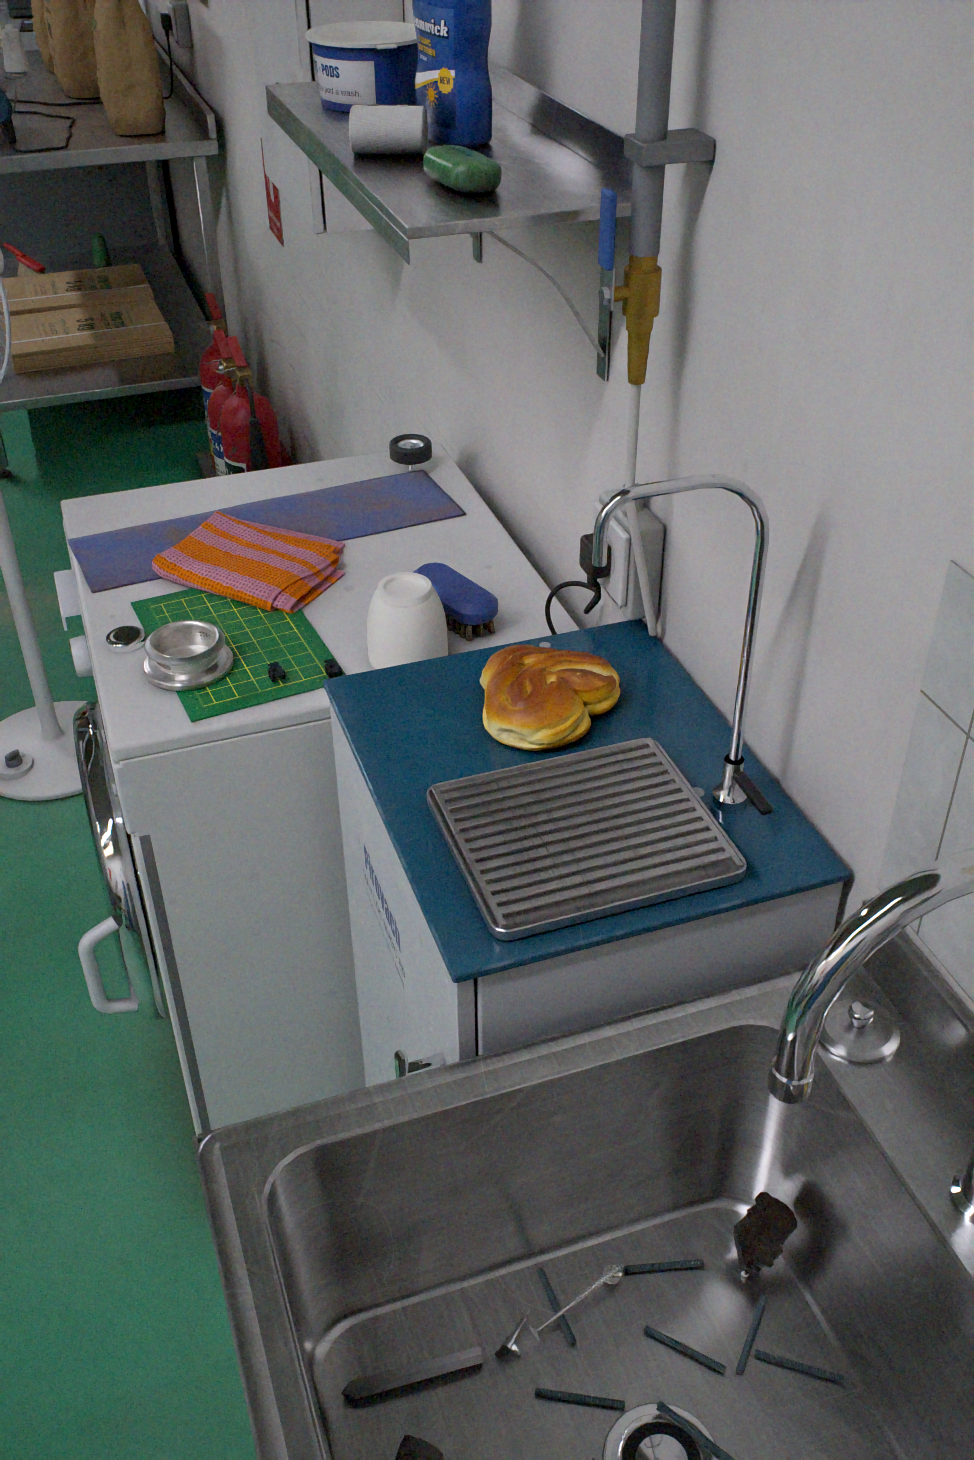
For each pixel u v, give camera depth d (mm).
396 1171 1058
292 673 1520
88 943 1665
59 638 3151
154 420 4132
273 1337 889
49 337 3919
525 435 1749
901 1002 1103
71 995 2269
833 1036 1083
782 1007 1117
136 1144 2031
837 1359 1106
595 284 1437
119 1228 1918
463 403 1980
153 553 1740
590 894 1131
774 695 1240
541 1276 1159
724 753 1292
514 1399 1080
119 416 4156
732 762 1199
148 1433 1689
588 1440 1055
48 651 3108
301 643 1569
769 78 1041
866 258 970
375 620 1492
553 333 1582
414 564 1722
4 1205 1948
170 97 3856
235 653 1553
